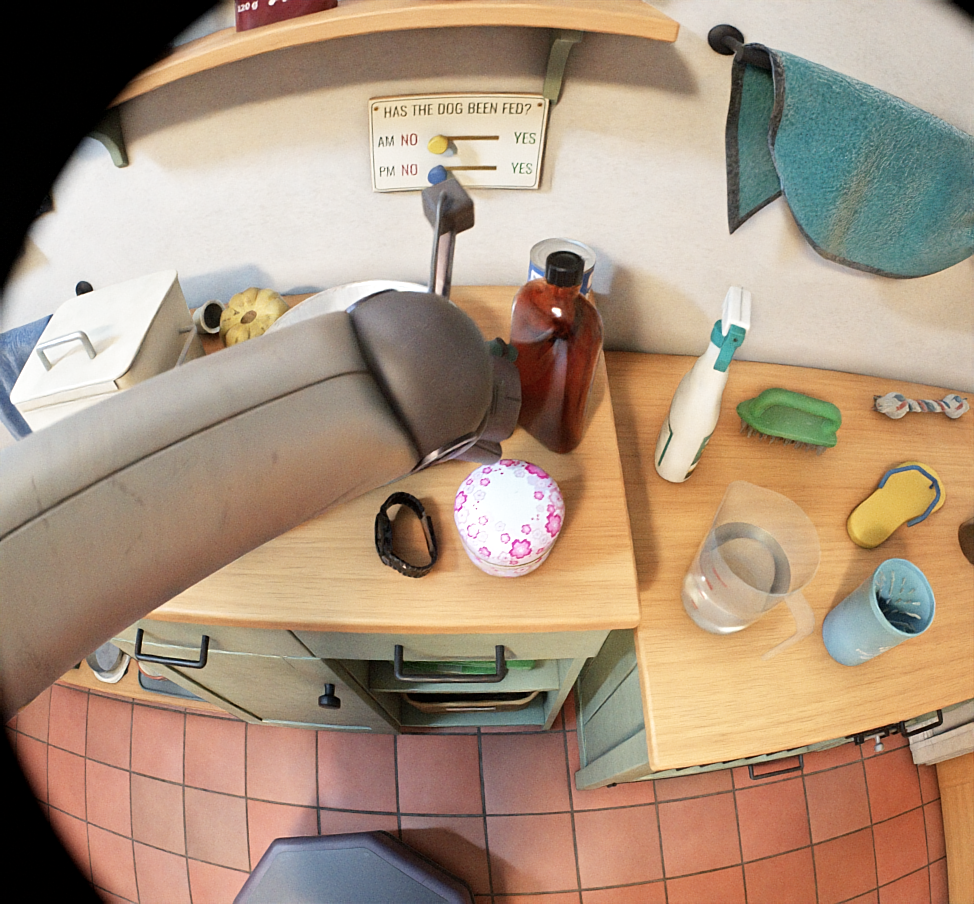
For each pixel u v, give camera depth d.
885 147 0.450
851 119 0.425
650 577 0.670
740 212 0.590
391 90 0.460
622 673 0.823
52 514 0.089
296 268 0.647
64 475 0.094
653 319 0.815
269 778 1.087
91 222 0.457
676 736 0.576
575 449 0.599
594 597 0.518
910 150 0.445
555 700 0.978
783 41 0.429
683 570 0.681
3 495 0.078
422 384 0.200
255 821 1.020
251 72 0.383
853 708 0.613
